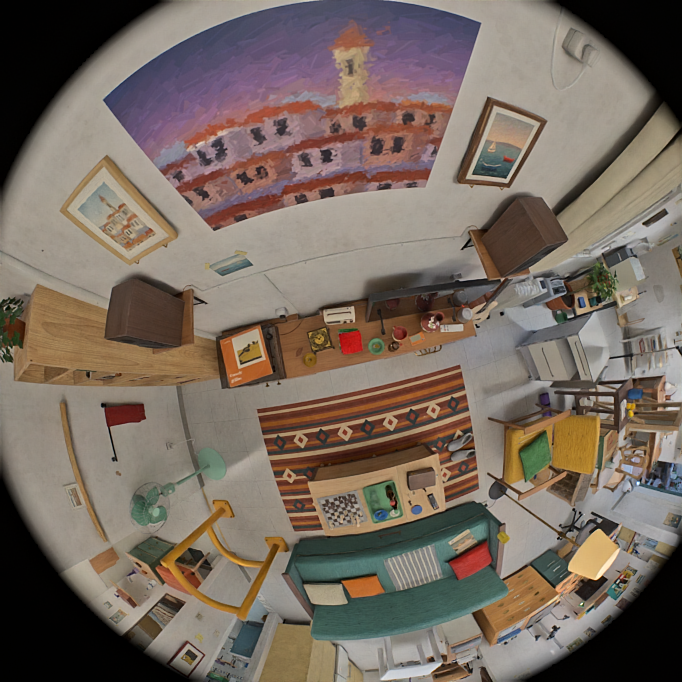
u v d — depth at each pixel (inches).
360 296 55.21
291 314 56.62
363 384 74.81
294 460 69.34
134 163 7.72
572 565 14.85
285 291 41.57
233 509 64.13
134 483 33.62
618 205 11.64
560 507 61.67
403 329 53.74
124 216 10.78
